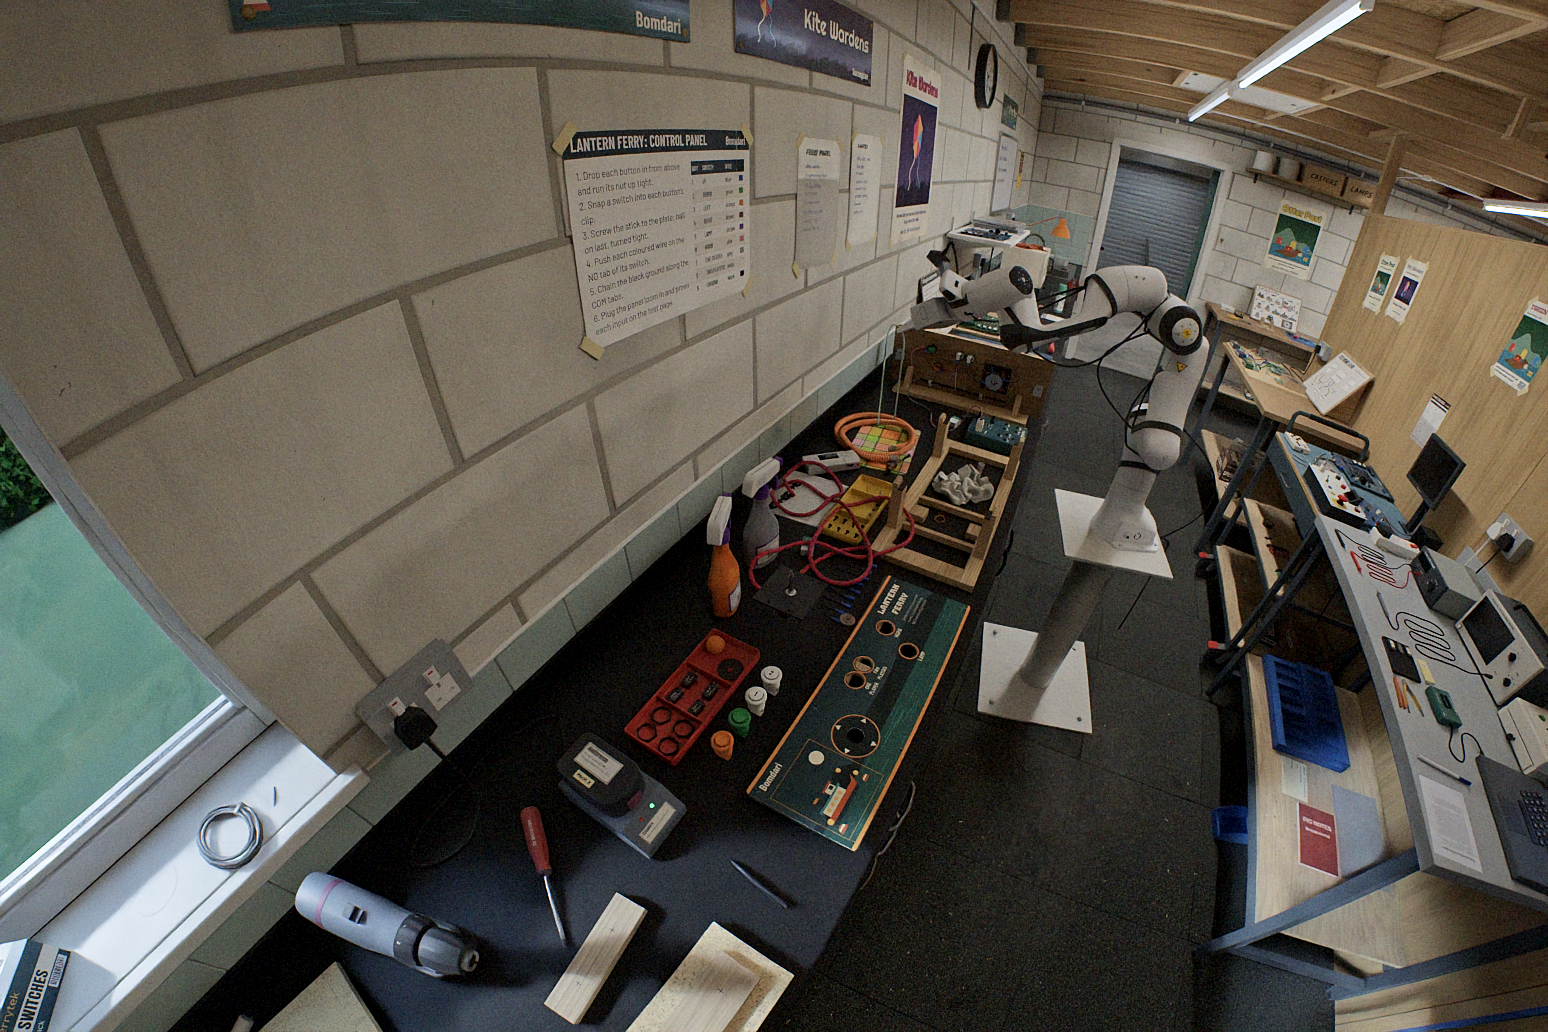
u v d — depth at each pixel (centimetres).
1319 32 83.7
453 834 63.9
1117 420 367.3
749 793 70.5
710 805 71.0
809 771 73.3
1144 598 222.7
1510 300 88.8
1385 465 154.3
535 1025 45.6
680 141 70.0
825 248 121.1
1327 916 84.6
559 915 57.0
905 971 115.1
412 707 56.9
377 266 42.1
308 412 41.0
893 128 130.9
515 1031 44.7
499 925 54.9
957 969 114.3
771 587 88.7
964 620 95.9
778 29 75.9
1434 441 114.7
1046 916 123.2
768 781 72.0
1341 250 280.2
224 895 37.3
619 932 54.8
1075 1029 97.0
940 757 167.7
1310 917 73.6
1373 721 123.5
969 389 170.2
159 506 30.2
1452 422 115.4
